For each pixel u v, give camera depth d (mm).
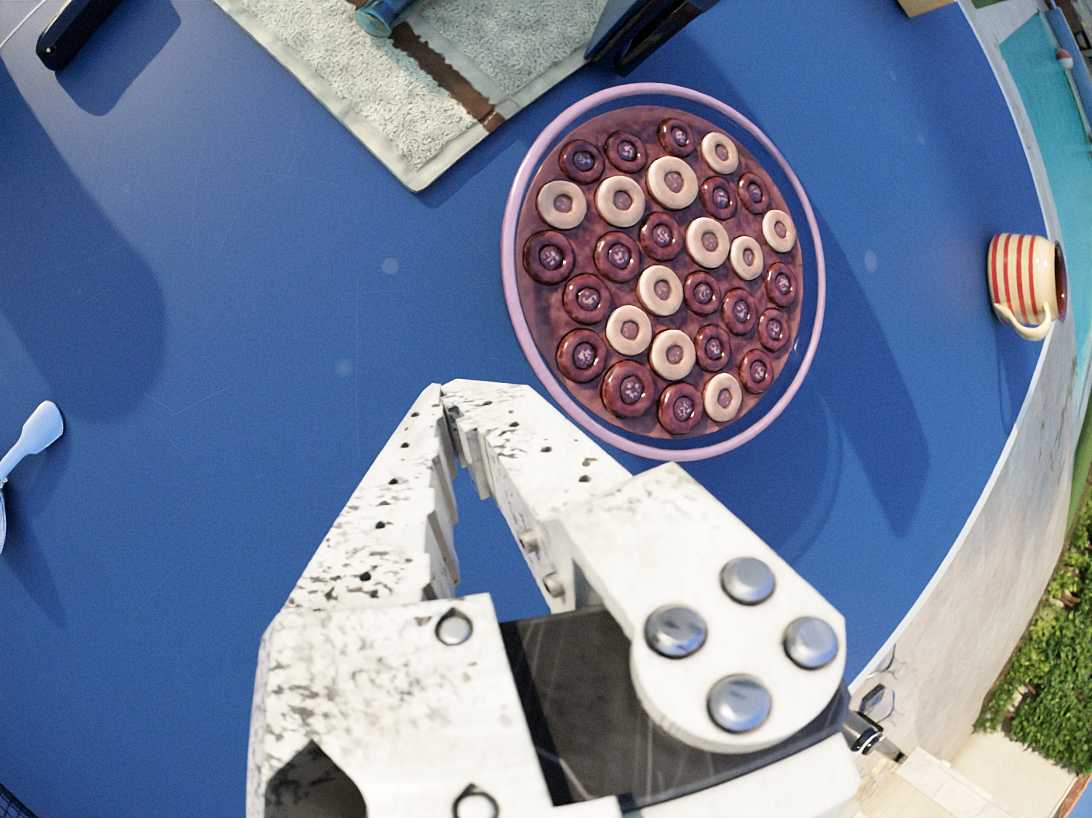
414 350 182
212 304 154
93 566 144
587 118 189
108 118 120
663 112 141
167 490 156
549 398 202
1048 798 1791
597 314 141
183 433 156
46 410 127
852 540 285
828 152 235
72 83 106
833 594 289
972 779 2962
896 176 259
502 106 173
